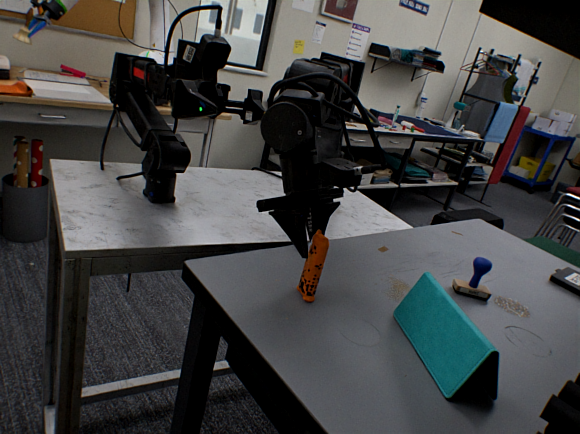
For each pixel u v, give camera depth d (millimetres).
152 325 1864
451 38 4401
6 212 2134
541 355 672
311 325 605
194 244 803
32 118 1904
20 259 2067
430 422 491
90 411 1423
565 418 123
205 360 725
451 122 4219
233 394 1625
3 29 2240
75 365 793
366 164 3709
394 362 574
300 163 622
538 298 857
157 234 805
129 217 840
